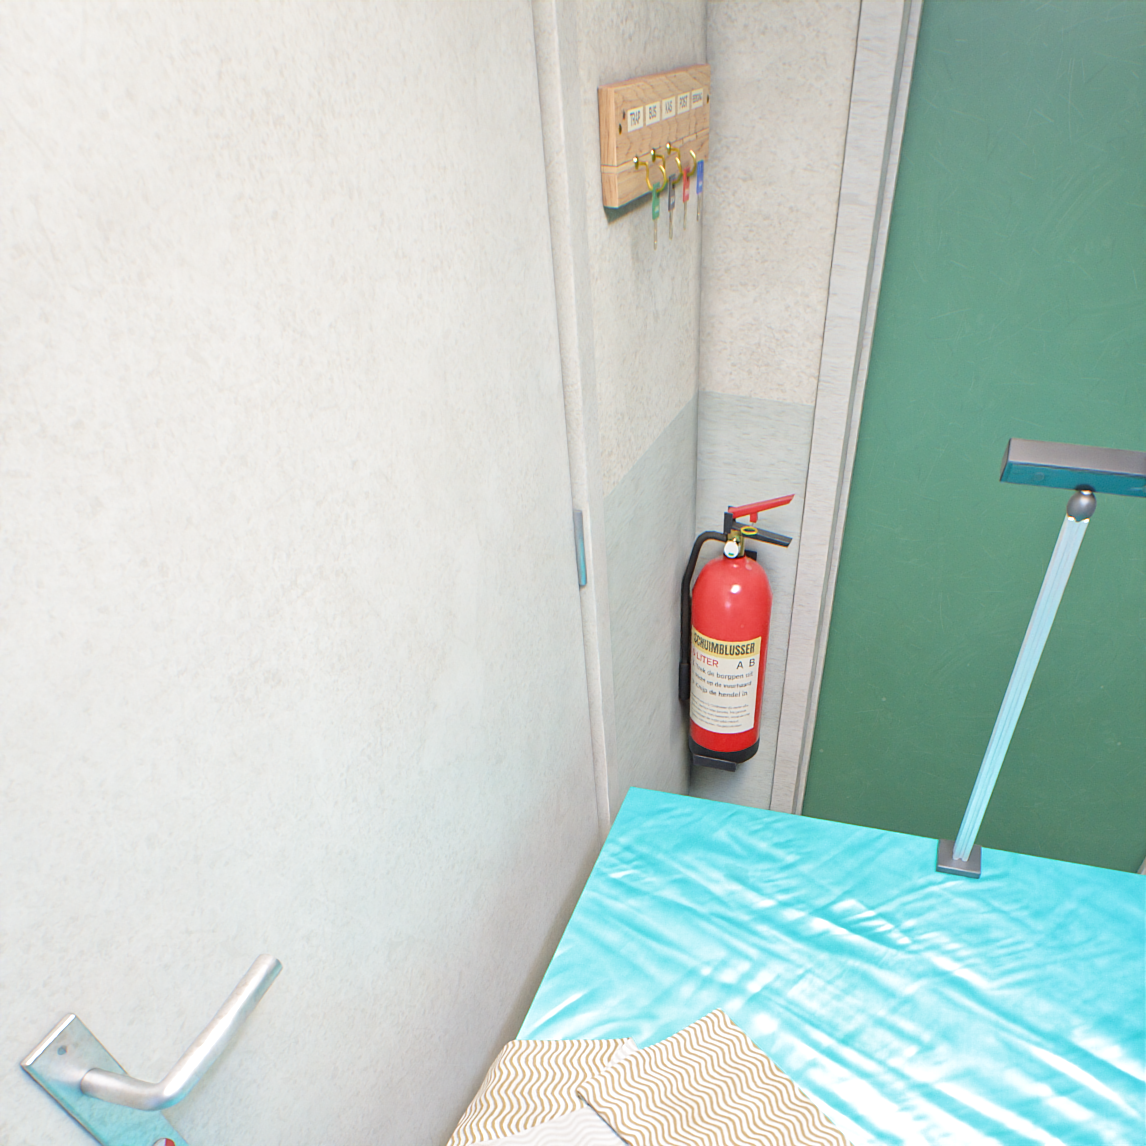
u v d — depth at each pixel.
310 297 0.566
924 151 1.207
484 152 0.718
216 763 0.575
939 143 1.198
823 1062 0.955
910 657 1.758
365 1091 0.866
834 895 1.128
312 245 0.558
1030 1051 0.977
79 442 0.437
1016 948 1.080
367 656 0.712
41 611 0.436
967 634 1.694
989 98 1.154
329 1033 0.779
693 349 1.339
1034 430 1.417
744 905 1.109
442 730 0.859
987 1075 0.953
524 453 0.900
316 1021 0.755
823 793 2.065
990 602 1.637
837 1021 0.993
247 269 0.513
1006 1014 1.010
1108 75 1.112
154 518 0.488
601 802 1.401
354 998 0.808
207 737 0.562
